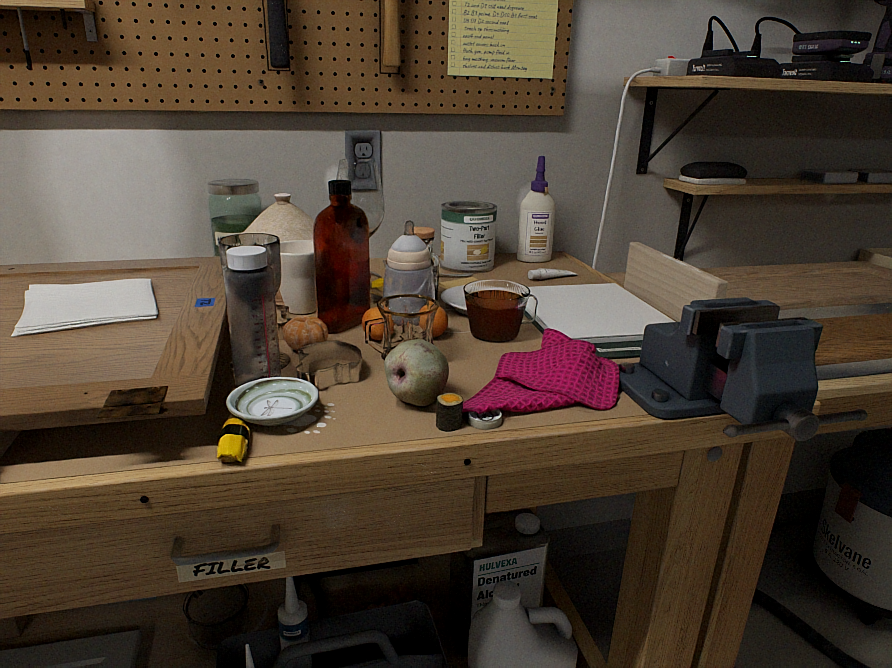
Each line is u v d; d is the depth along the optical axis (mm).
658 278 1031
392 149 1242
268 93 1128
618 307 1005
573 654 1009
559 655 996
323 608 1289
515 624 979
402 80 1175
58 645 1160
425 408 702
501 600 972
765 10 1322
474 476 653
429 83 1189
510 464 658
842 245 1600
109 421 578
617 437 680
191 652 1200
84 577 622
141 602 1313
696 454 786
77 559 613
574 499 764
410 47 1158
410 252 899
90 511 563
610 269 1460
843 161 1508
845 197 1548
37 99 1045
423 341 692
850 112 1463
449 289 1050
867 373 957
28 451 600
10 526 550
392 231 1302
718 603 1154
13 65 1019
